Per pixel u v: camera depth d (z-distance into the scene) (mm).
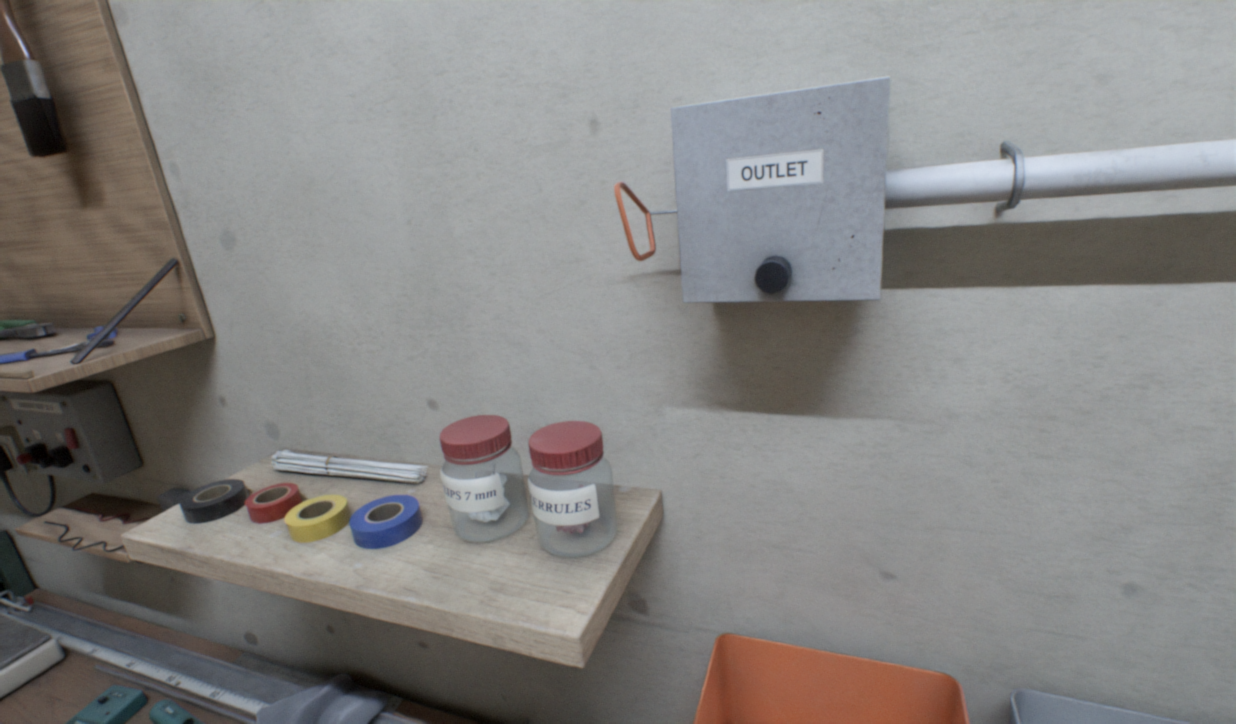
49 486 1067
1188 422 408
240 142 638
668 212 454
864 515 517
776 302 484
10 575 1184
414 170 569
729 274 416
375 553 531
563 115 498
